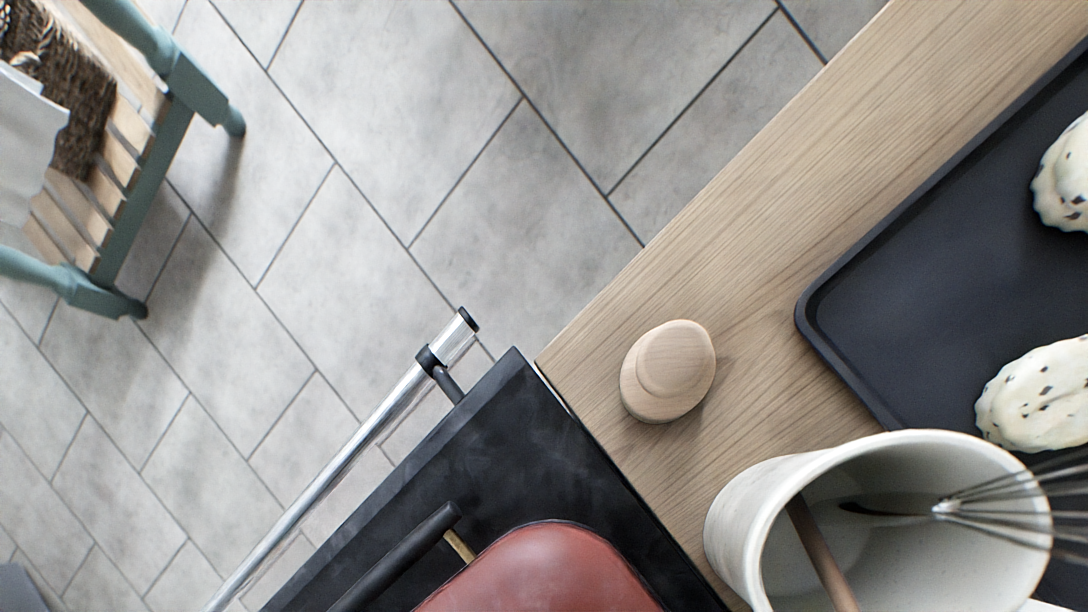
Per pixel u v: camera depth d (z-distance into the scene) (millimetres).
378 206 1225
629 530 393
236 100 1268
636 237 1070
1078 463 297
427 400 1318
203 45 1258
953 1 266
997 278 287
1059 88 260
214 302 1447
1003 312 290
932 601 253
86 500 1848
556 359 378
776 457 344
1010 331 291
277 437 1502
